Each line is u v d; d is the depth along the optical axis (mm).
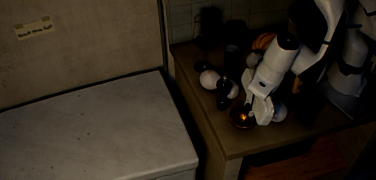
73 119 1386
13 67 1444
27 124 1433
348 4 838
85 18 1292
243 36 1382
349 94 1065
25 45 1359
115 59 1491
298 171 1463
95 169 1228
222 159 1202
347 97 1066
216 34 1409
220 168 1256
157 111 1309
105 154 1254
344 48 966
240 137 1101
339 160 1429
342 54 992
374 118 1012
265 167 1522
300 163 1482
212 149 1305
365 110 1025
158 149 1212
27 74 1491
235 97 1199
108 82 1462
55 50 1406
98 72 1543
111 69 1538
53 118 1415
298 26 1158
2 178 1305
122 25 1342
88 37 1373
